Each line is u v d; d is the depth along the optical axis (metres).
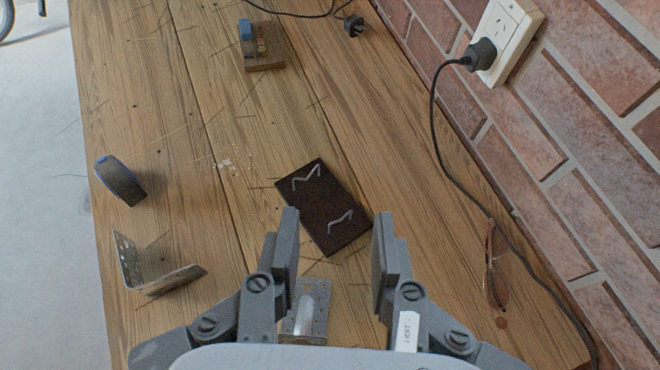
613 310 0.465
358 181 0.612
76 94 1.788
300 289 0.526
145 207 0.580
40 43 1.933
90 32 0.749
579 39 0.394
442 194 0.604
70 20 0.763
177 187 0.597
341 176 0.614
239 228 0.568
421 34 0.671
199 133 0.646
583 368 0.559
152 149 0.628
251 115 0.666
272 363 0.107
